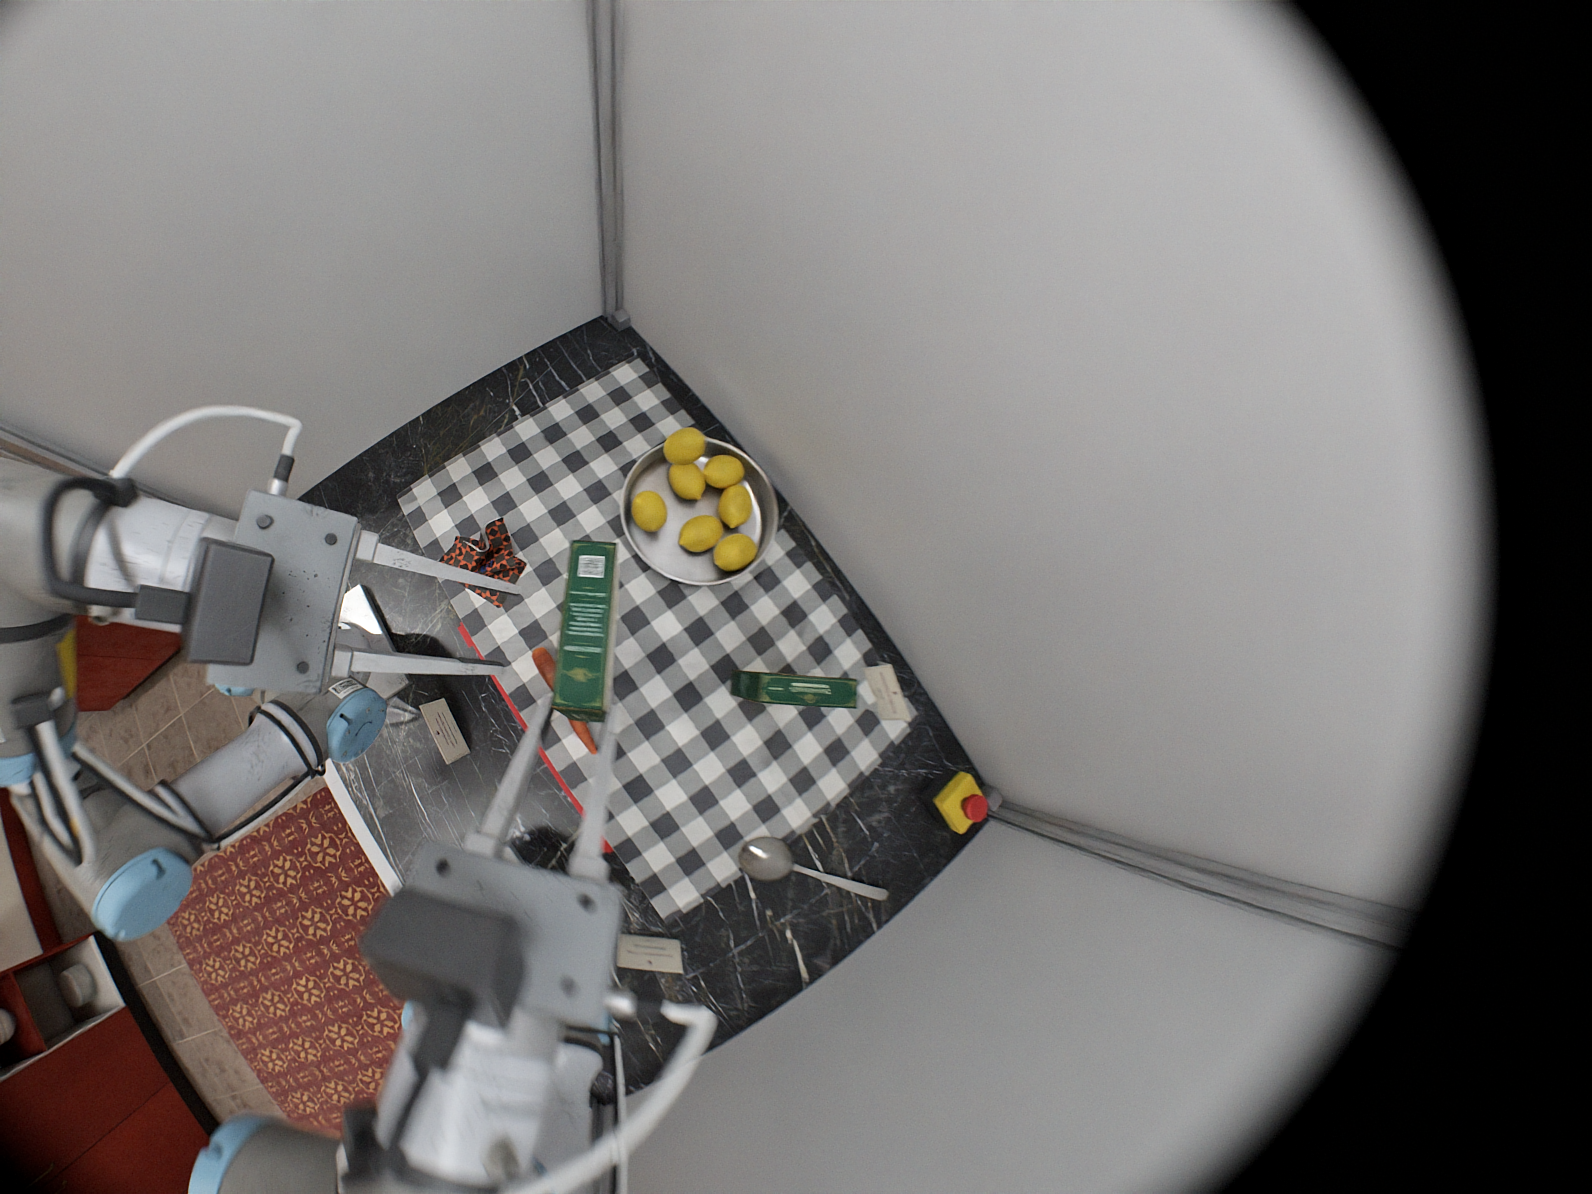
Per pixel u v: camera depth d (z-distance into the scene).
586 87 0.357
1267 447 0.114
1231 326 0.108
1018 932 0.328
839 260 0.317
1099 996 0.204
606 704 0.279
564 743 0.557
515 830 0.525
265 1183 0.068
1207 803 0.202
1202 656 0.188
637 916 0.494
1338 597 0.095
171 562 0.133
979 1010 0.279
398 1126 0.050
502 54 0.285
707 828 0.527
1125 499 0.210
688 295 0.541
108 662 1.047
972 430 0.305
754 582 0.617
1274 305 0.086
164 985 0.983
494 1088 0.087
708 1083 0.379
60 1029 0.689
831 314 0.366
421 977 0.078
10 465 0.091
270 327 0.395
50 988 0.769
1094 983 0.217
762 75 0.241
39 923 0.910
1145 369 0.161
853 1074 0.297
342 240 0.369
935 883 0.487
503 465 0.664
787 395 0.502
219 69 0.170
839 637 0.595
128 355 0.294
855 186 0.256
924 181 0.212
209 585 0.104
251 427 0.482
